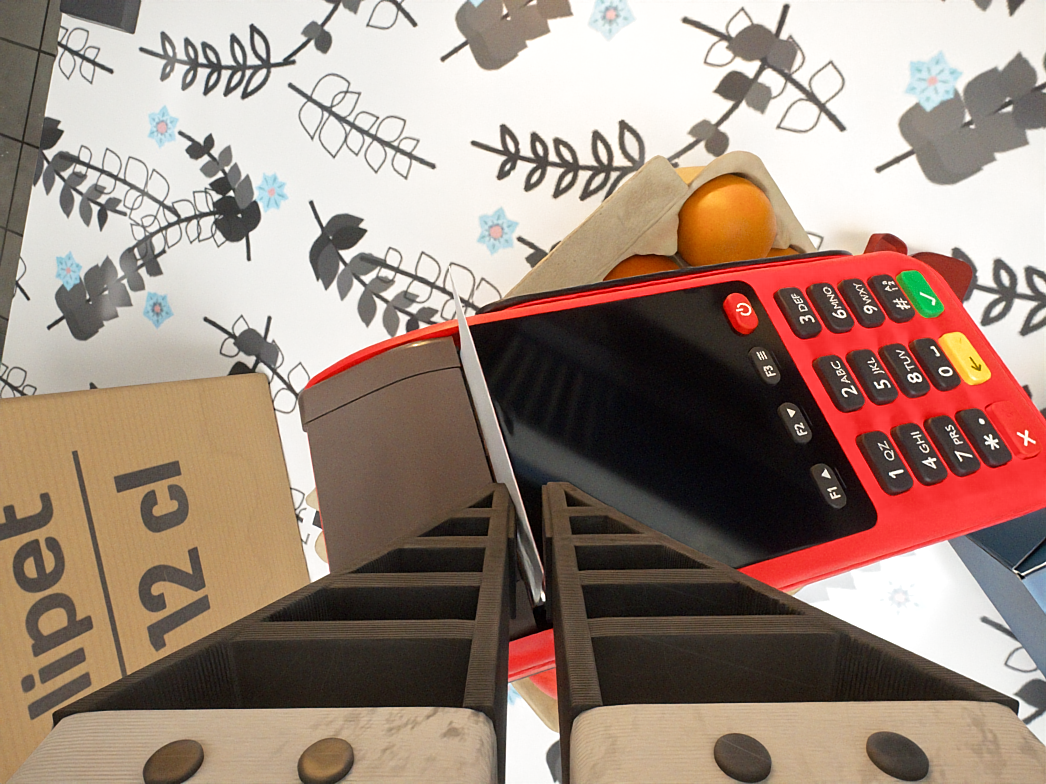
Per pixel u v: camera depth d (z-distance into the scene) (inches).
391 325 17.27
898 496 5.48
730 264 6.75
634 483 5.19
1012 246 13.45
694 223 10.98
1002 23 13.15
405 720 2.24
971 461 5.72
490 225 16.31
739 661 2.79
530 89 15.74
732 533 5.10
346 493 5.25
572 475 5.15
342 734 2.18
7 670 10.68
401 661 2.80
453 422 5.28
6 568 10.93
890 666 2.57
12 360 20.84
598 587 3.23
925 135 13.68
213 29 17.85
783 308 6.26
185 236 18.70
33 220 20.09
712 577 3.26
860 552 5.26
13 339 20.75
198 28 17.96
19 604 11.03
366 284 17.35
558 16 15.41
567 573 3.32
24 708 10.82
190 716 2.27
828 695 2.84
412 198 16.79
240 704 2.87
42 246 20.10
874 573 14.73
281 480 18.12
